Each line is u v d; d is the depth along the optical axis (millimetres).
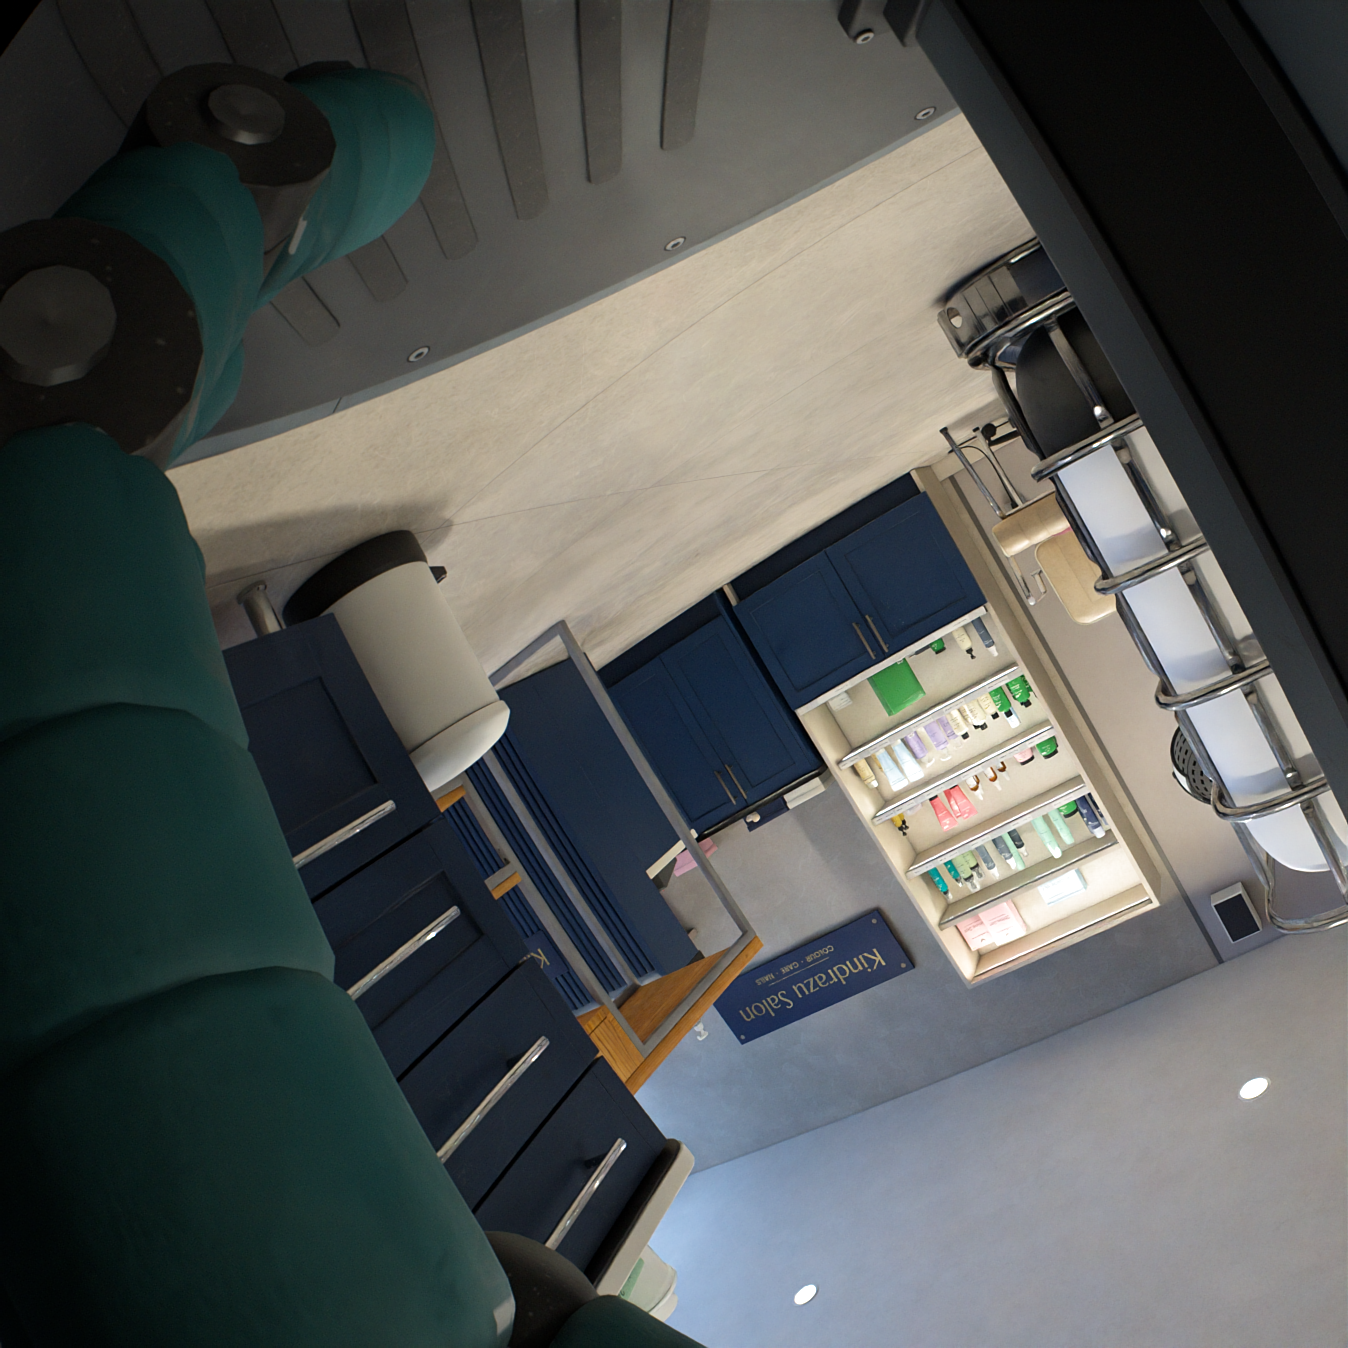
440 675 1027
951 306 1511
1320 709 261
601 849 3081
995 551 4442
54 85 55
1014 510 3470
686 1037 5391
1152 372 234
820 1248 4357
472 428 900
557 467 1226
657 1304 964
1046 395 1566
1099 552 1751
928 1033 5254
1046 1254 3624
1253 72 148
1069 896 4838
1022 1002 5153
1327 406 191
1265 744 1708
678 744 4501
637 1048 2183
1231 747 1737
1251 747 1718
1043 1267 3561
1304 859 1797
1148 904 4604
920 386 2269
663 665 4377
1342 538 212
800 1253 4390
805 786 4594
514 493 1207
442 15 129
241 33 90
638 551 2229
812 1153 5265
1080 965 5063
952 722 4475
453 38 138
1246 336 198
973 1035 5237
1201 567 1617
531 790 2992
